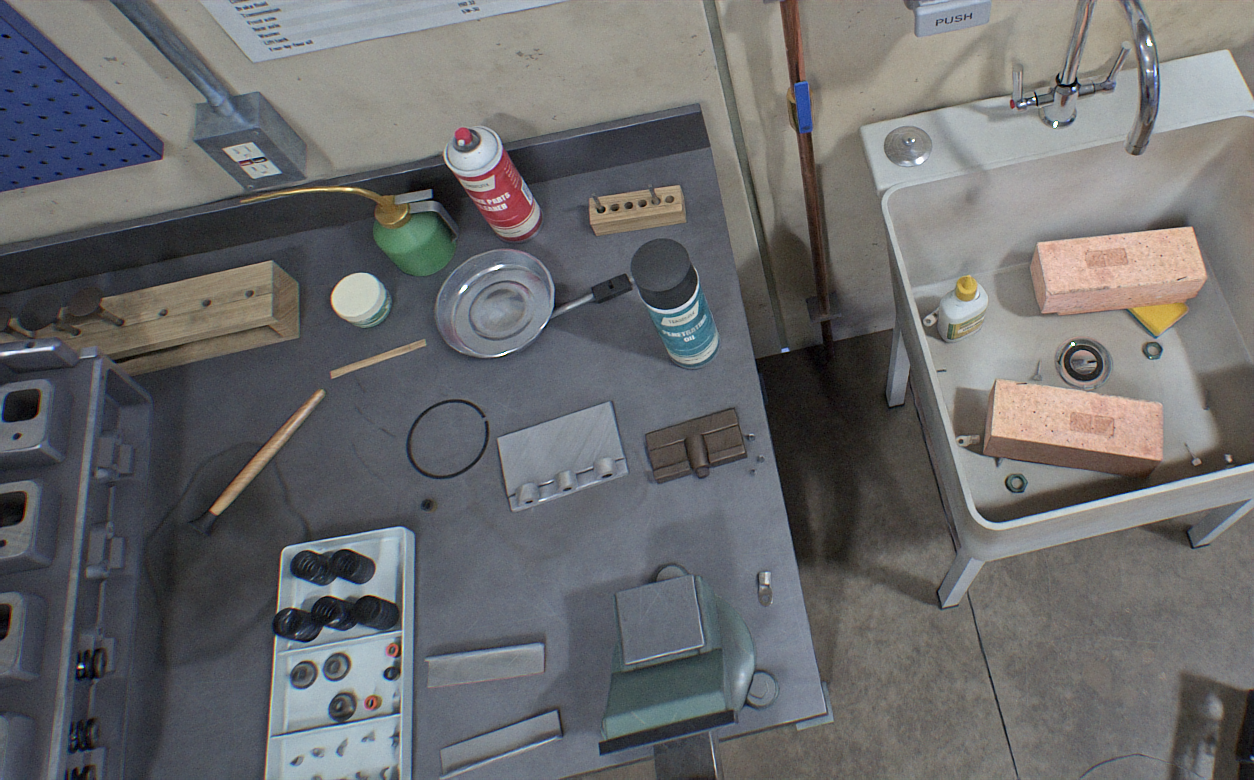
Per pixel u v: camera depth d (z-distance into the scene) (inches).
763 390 87.95
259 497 49.60
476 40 48.27
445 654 46.01
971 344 66.31
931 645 78.36
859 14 52.64
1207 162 62.76
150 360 52.71
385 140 53.15
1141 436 59.49
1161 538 81.24
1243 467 49.87
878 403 87.25
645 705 38.60
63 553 43.03
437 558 47.95
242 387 52.25
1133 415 60.11
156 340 50.60
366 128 52.01
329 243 55.85
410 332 53.25
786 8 48.34
